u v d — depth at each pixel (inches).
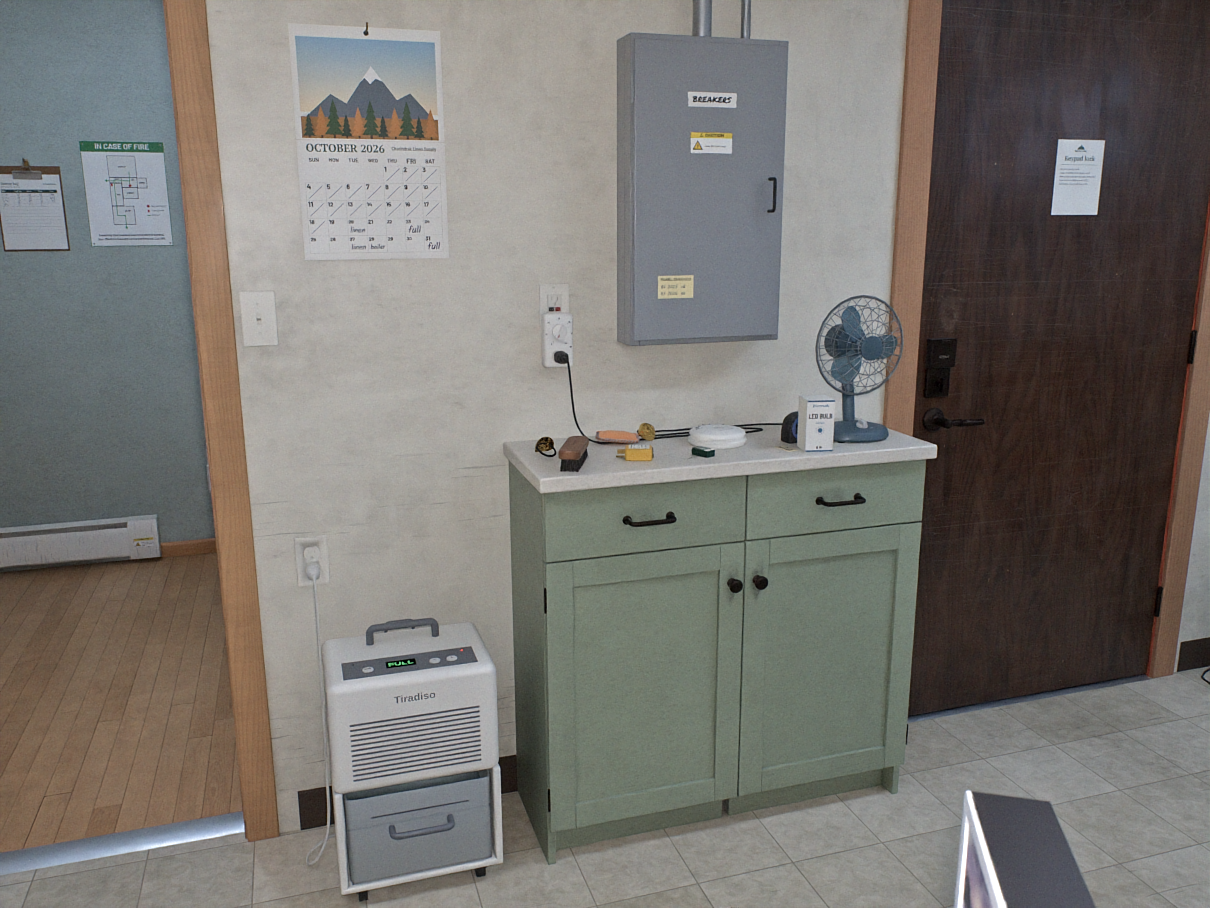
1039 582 112.22
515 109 83.20
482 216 84.27
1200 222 108.14
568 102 84.42
